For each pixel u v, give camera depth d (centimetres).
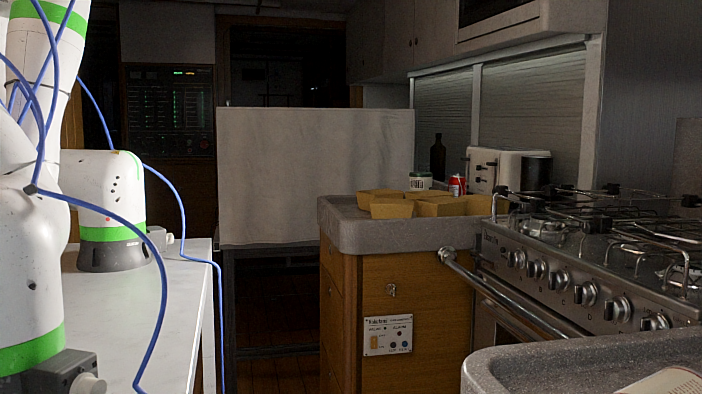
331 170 226.9
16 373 54.3
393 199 166.0
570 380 65.6
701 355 72.4
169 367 69.8
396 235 153.6
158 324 63.3
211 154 404.5
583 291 105.4
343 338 159.4
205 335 144.7
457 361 165.4
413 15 266.5
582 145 169.5
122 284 103.9
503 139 221.3
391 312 158.2
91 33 531.0
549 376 66.6
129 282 105.2
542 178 167.9
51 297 57.5
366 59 361.9
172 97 392.7
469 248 159.3
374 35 340.2
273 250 229.2
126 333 80.5
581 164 170.2
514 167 178.8
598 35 160.7
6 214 52.7
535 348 67.8
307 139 222.1
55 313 58.3
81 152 114.1
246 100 716.4
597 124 163.2
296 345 240.2
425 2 249.6
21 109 89.9
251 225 222.3
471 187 202.2
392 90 441.3
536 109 196.6
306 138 221.9
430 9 243.5
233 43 596.2
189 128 398.4
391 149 231.7
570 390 63.2
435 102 294.9
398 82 425.5
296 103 731.6
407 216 160.2
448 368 165.1
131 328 82.4
